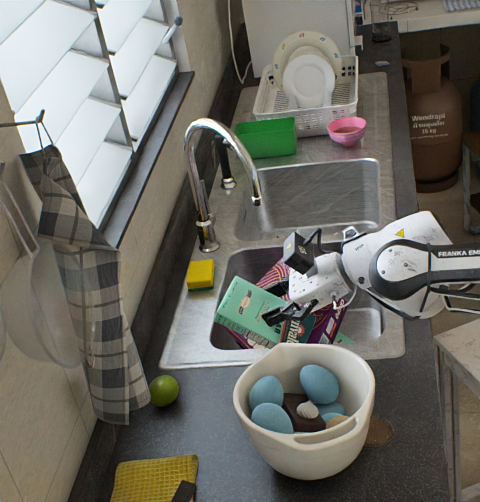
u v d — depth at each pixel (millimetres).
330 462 1356
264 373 1477
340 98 2751
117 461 1537
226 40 3060
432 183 3973
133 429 1602
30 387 1282
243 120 2744
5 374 1205
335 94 2786
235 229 2169
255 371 1461
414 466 1414
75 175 1608
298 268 1483
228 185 2351
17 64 1480
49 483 1324
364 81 2871
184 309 1902
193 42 2532
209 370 1712
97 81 1736
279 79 2757
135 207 1819
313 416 1383
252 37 2934
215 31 2872
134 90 2185
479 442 2588
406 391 1568
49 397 1347
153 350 1798
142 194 1877
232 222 2197
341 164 2397
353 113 2635
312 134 2560
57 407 1374
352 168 2400
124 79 1998
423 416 1507
